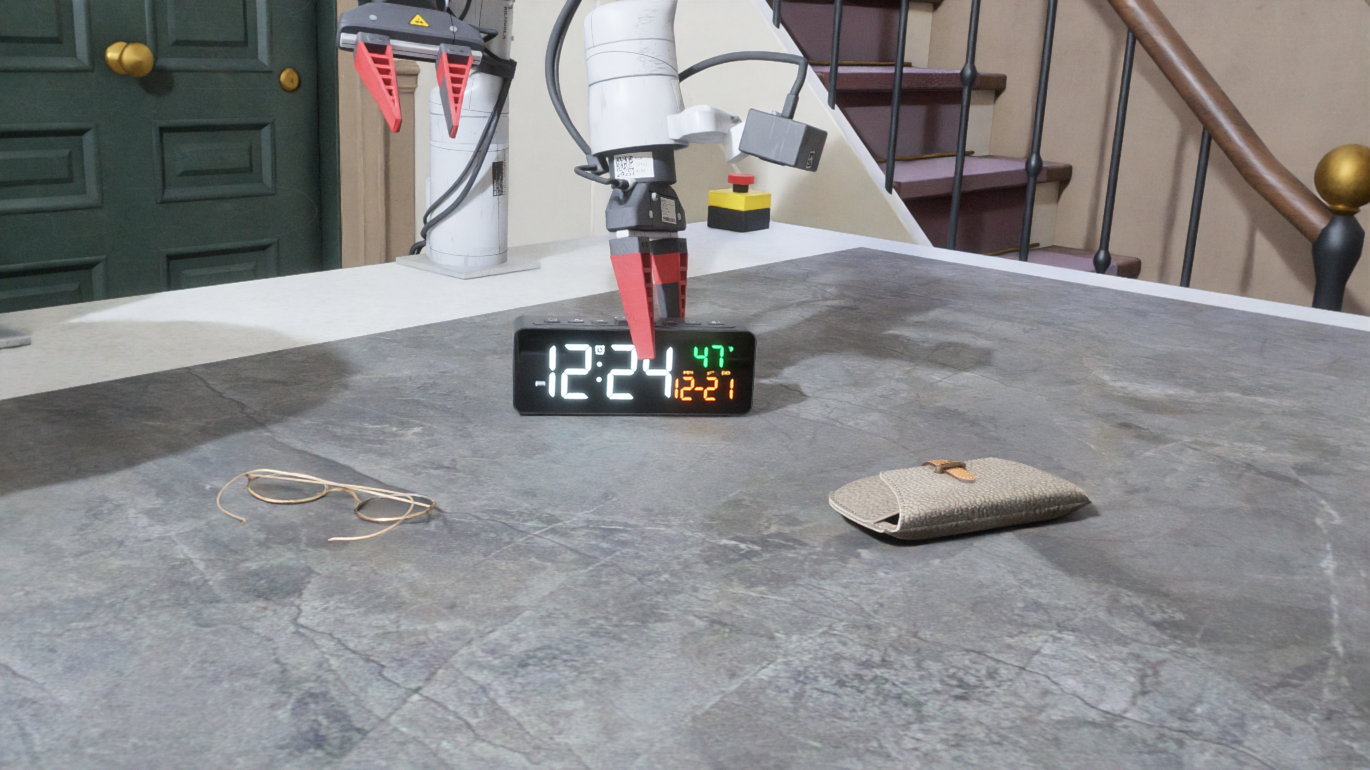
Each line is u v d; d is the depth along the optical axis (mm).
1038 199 2860
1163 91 2741
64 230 2450
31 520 777
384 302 1392
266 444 929
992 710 611
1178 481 943
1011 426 1056
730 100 2345
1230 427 1082
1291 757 583
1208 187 2715
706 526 817
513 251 1722
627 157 1010
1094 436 1040
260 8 2658
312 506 819
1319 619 726
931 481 835
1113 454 997
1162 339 1390
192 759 542
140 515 792
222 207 2681
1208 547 822
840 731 587
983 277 1694
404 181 2933
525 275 1569
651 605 704
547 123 2651
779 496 875
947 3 3023
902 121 2712
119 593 688
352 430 968
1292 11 2556
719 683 624
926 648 670
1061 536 828
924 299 1538
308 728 569
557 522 812
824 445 986
